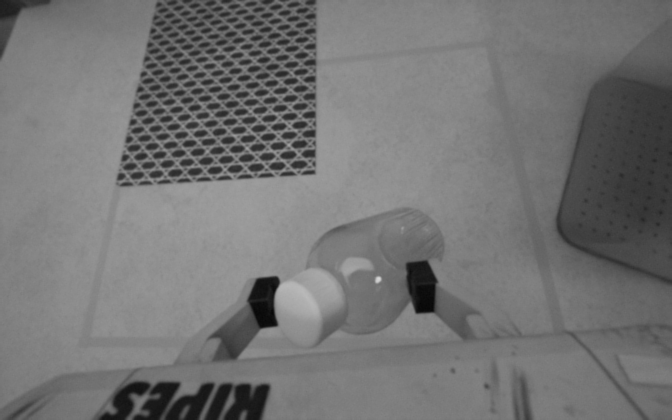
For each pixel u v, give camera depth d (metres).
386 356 0.067
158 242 0.384
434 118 0.381
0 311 0.386
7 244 0.416
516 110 0.369
